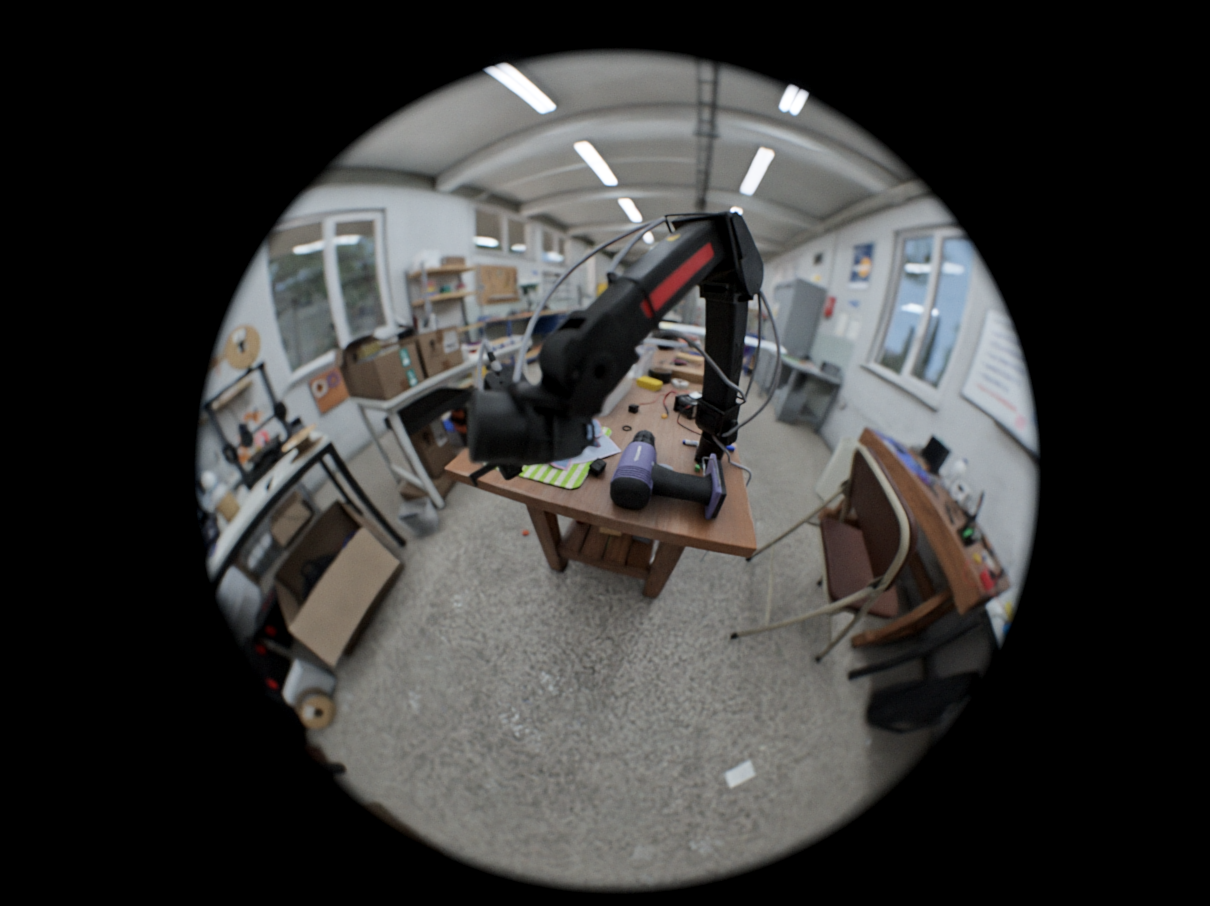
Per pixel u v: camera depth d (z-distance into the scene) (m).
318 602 0.343
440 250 1.621
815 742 0.308
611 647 0.745
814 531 1.174
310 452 0.410
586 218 3.264
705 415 0.403
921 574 0.541
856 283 1.244
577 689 0.608
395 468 1.192
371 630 0.560
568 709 0.545
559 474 0.426
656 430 0.576
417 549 0.960
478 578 0.909
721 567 1.026
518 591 0.893
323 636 0.298
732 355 0.287
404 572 0.841
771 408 2.747
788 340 2.544
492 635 0.723
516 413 0.167
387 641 0.558
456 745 0.338
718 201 1.771
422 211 1.052
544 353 0.184
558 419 0.205
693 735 0.464
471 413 0.166
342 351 0.598
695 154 0.985
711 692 0.589
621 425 0.587
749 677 0.613
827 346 2.065
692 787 0.296
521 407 0.170
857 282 1.223
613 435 0.547
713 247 0.161
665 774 0.351
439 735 0.345
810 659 0.609
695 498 0.350
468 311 2.548
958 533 0.249
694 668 0.672
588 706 0.560
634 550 0.851
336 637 0.346
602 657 0.712
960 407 0.411
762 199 1.513
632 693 0.605
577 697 0.584
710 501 0.340
